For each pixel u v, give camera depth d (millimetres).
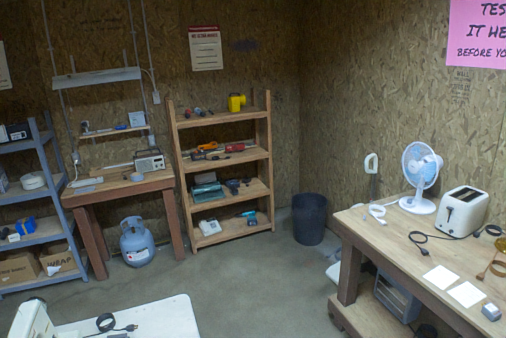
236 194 2753
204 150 2716
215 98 2740
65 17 2063
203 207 2609
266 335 1864
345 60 2271
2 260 2313
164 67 2480
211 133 2839
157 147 2687
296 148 3275
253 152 2700
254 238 2933
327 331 1855
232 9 2524
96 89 2331
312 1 2506
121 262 2676
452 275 1072
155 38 2374
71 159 2432
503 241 1181
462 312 899
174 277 2455
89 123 2397
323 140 2794
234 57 2678
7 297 2203
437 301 1014
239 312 2064
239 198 2721
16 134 1948
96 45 2220
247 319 2000
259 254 2686
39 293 2274
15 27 1940
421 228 1402
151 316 1191
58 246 2529
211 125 2813
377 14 1854
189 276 2458
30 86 2125
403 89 1797
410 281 1139
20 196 1996
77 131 2379
